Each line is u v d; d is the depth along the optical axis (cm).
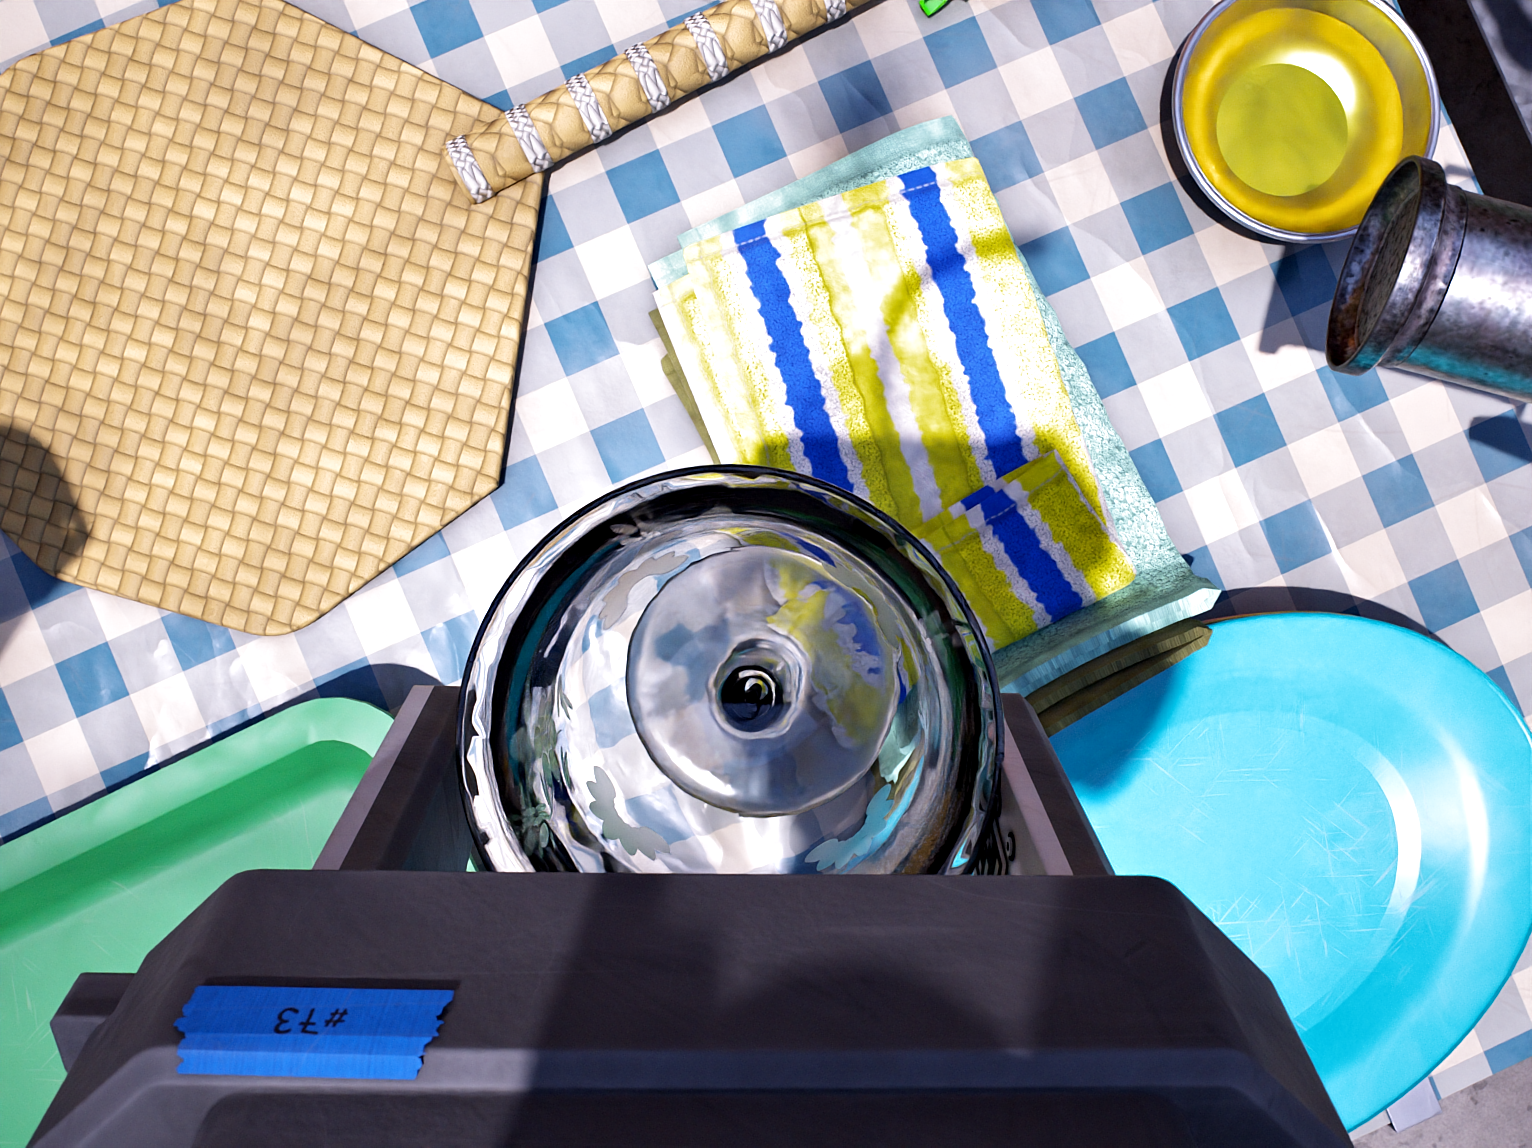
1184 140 45.3
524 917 11.4
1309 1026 45.4
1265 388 48.4
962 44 48.5
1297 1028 45.4
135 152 47.2
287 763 44.2
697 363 46.6
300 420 47.0
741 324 46.1
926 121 48.4
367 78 47.2
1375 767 45.7
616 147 48.2
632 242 48.1
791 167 48.3
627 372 48.0
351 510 47.0
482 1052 10.0
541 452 47.9
